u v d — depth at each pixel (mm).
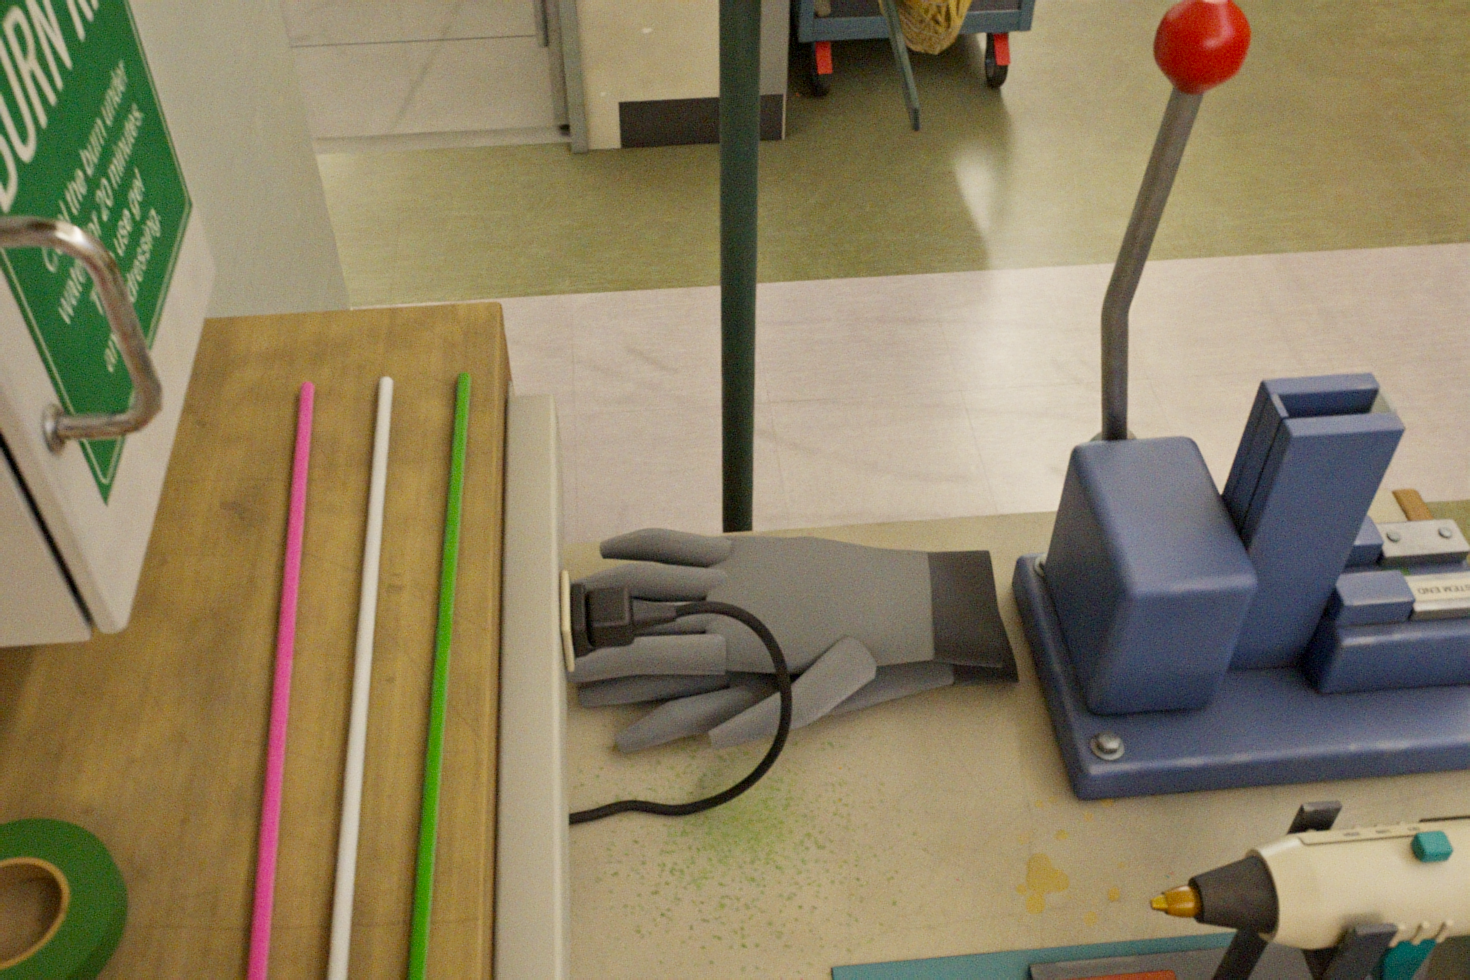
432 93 2947
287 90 1362
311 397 654
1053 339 2402
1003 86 2963
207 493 618
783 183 2720
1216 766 729
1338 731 739
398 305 2466
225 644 561
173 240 563
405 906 483
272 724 528
